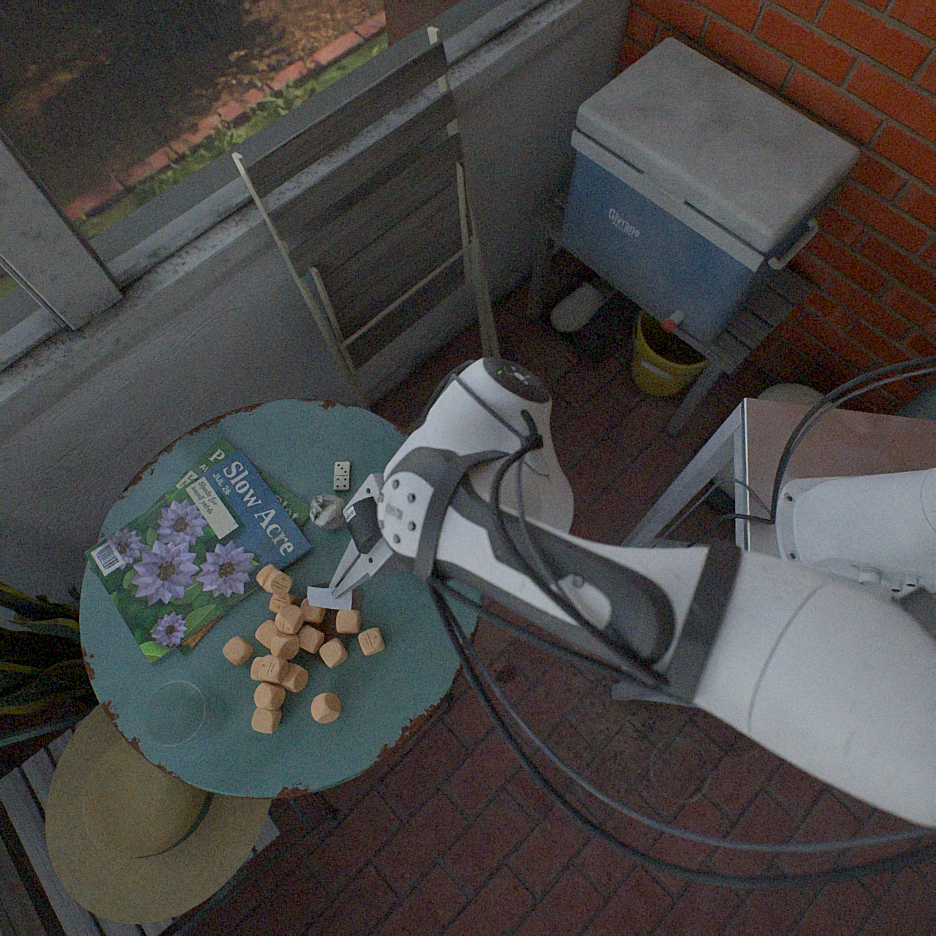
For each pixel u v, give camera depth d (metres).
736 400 1.865
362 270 1.232
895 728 0.316
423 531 0.470
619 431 1.828
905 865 0.351
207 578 0.940
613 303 1.983
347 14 0.980
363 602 0.938
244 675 0.900
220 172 1.010
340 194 1.094
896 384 1.586
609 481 1.772
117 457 1.228
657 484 1.769
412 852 1.442
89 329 0.971
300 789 0.847
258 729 0.846
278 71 0.962
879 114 1.211
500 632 1.621
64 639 1.310
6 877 0.875
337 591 0.786
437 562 0.475
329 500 0.960
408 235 1.262
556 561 0.412
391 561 0.681
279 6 0.894
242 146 1.006
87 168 0.855
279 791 0.846
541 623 0.424
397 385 1.883
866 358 1.600
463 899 1.408
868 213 1.351
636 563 0.399
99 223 0.921
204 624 0.916
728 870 1.429
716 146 1.206
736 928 1.388
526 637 0.429
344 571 0.770
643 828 1.460
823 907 1.402
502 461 0.531
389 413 1.847
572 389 1.877
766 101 1.251
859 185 1.329
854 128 1.258
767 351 1.834
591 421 1.840
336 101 1.078
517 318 1.970
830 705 0.334
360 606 0.936
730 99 1.253
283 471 1.013
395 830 1.457
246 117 0.976
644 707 1.556
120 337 0.999
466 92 1.191
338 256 1.160
